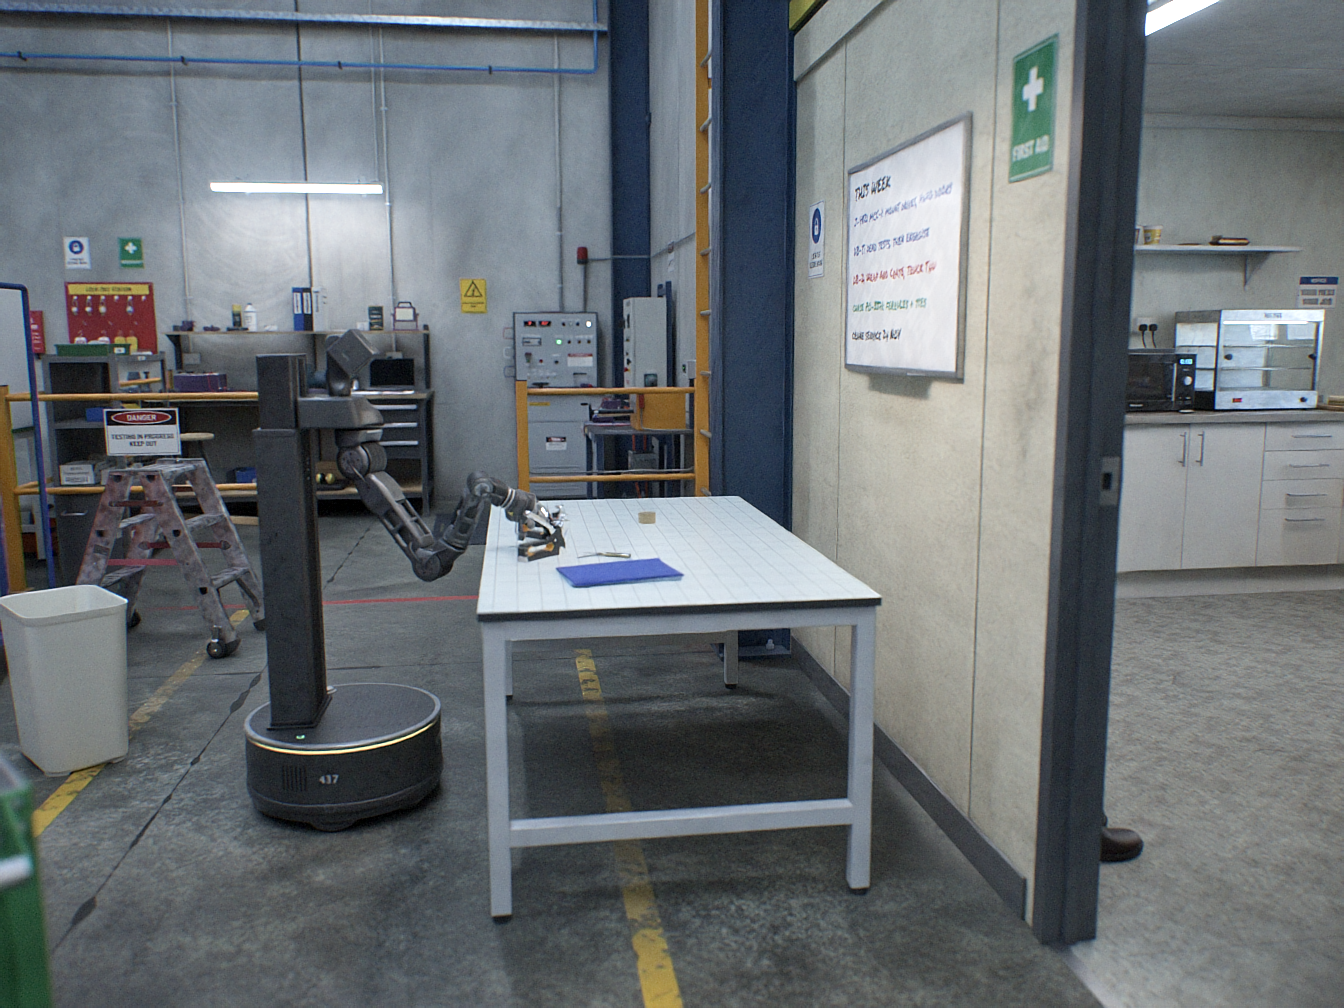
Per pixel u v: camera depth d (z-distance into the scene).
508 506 2.920
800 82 4.094
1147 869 2.658
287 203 8.241
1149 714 3.744
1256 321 5.371
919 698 3.042
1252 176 5.722
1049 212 2.241
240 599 5.474
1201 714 3.742
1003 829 2.532
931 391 2.896
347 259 8.362
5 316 5.981
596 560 2.843
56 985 2.203
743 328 4.326
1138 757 3.363
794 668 4.287
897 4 3.070
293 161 8.204
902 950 2.313
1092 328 2.147
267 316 8.339
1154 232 5.488
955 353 2.705
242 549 4.838
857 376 3.512
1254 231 5.769
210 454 8.427
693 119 6.436
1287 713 3.747
